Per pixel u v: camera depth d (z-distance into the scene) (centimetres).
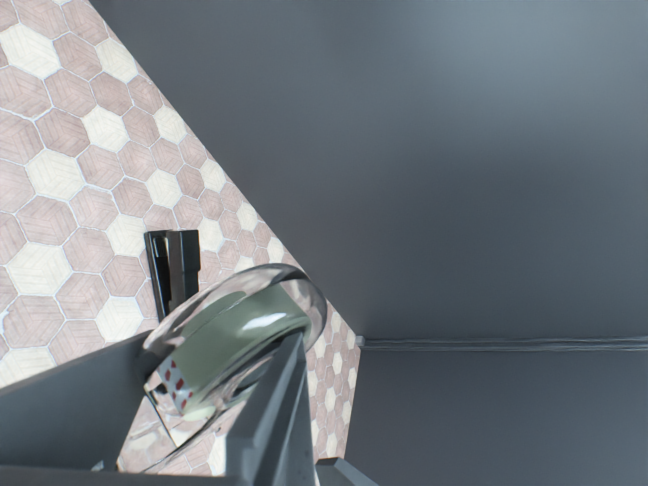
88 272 30.7
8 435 6.3
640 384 54.8
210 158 46.3
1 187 25.8
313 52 33.3
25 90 28.0
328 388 66.1
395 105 35.7
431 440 63.1
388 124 37.6
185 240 34.7
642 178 35.9
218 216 46.3
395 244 52.8
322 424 62.4
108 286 32.1
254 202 52.1
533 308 58.0
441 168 40.5
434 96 34.1
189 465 37.0
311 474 9.2
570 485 50.7
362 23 30.4
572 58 29.0
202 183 44.5
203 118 42.1
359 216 49.7
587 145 34.5
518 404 60.8
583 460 51.9
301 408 10.6
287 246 59.1
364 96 35.7
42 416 7.1
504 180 39.9
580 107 31.9
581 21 26.8
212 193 45.8
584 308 55.1
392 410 69.7
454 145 37.8
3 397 6.2
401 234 50.7
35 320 26.6
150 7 33.0
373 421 69.9
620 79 29.3
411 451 63.3
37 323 26.7
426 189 43.3
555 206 41.1
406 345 75.6
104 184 33.0
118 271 33.2
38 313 26.9
